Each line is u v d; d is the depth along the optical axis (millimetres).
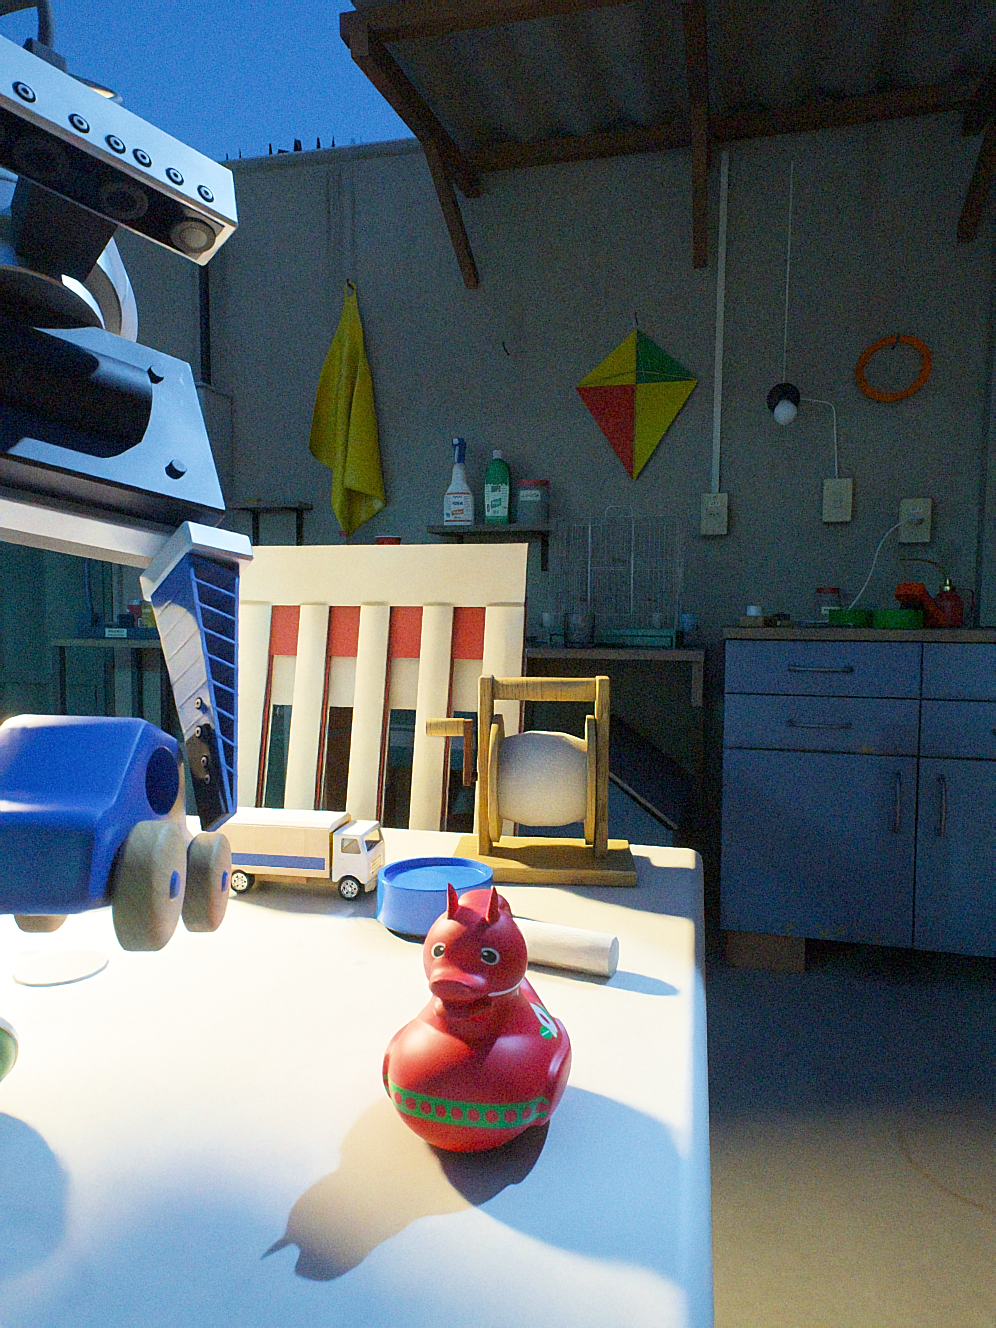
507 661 893
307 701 941
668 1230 291
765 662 2154
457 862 601
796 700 2141
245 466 2961
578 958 486
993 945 2067
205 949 523
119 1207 302
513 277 2698
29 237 298
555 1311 258
